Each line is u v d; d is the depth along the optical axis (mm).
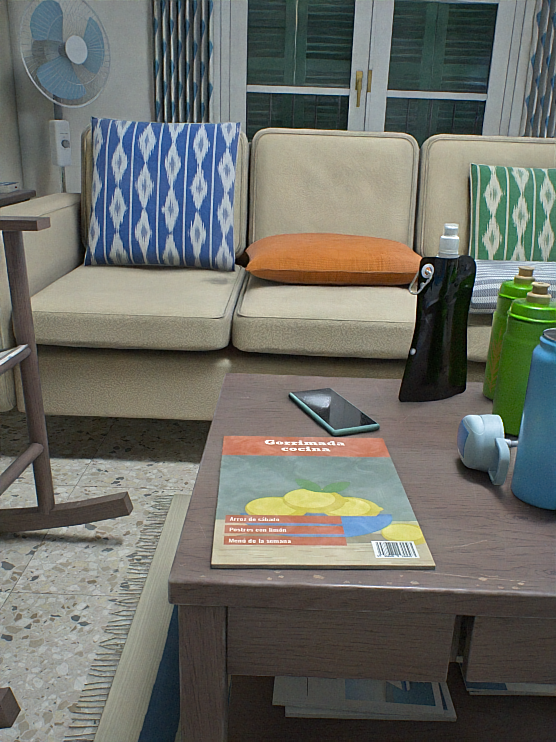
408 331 1565
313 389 1075
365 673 669
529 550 674
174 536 1435
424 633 651
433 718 833
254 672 670
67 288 1710
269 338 1575
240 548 652
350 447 870
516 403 911
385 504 739
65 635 1155
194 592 614
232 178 1957
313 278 1750
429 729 822
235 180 1974
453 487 790
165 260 1942
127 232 1906
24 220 1171
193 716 673
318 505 732
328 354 1599
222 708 670
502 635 651
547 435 722
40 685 1050
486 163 2022
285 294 1690
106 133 1923
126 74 3121
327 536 676
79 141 3222
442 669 666
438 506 748
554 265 1730
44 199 2049
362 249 1763
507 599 612
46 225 1210
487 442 791
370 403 1028
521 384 901
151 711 1003
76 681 1060
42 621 1185
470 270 1005
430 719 833
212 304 1634
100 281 1802
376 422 938
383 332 1567
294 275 1742
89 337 1580
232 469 802
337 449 863
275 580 615
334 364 1638
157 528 1466
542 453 730
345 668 667
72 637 1151
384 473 806
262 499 739
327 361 1650
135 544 1413
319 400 1006
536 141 2050
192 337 1577
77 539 1422
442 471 827
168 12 2972
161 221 1900
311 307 1614
